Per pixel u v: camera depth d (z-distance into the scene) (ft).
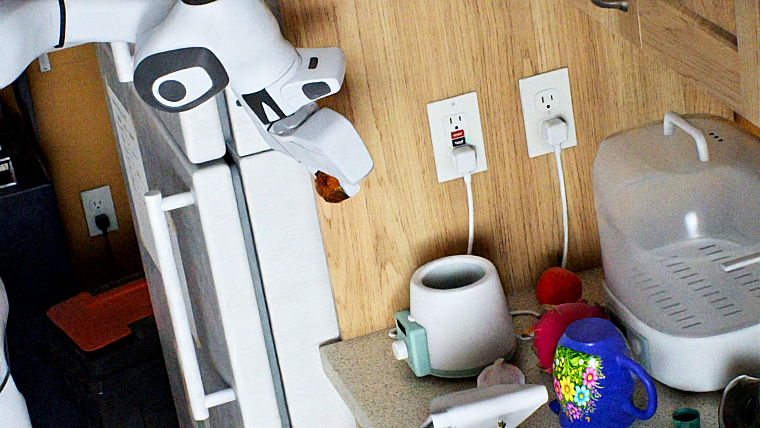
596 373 7.867
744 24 6.381
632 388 7.974
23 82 14.030
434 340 8.509
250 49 7.606
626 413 8.013
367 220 8.893
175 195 8.816
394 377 8.692
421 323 8.534
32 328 13.927
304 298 9.020
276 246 8.888
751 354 8.081
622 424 8.004
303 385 9.175
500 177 9.018
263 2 7.652
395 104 8.736
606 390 7.890
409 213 8.944
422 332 8.506
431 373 8.599
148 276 11.244
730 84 6.609
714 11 6.621
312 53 7.832
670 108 9.158
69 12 7.893
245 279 8.899
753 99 6.468
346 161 7.760
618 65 8.999
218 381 9.629
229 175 8.710
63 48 14.020
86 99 15.187
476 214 9.048
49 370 14.078
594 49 8.935
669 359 8.123
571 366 7.896
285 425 9.266
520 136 8.976
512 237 9.146
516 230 9.139
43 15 7.806
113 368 12.516
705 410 8.056
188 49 7.602
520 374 8.332
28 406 14.126
